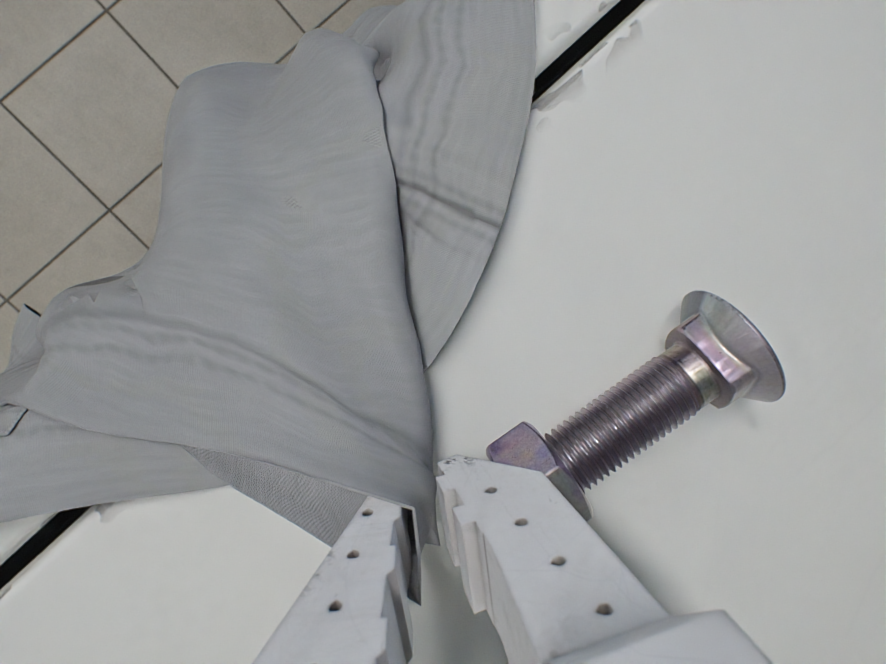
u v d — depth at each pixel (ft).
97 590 0.392
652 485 0.466
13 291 2.986
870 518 0.514
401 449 0.366
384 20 0.445
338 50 0.401
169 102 3.013
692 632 0.189
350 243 0.372
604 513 0.461
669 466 0.467
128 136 2.997
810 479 0.496
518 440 0.387
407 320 0.375
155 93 2.995
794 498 0.495
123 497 0.373
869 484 0.509
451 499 0.338
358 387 0.366
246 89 0.524
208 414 0.354
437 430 0.425
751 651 0.181
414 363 0.375
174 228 0.396
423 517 0.337
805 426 0.488
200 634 0.410
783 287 0.466
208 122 0.453
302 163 0.380
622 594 0.245
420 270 0.396
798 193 0.458
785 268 0.464
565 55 2.690
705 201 0.443
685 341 0.398
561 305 0.431
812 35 0.442
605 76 0.415
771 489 0.489
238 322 0.361
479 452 0.433
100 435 0.370
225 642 0.414
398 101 0.385
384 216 0.369
